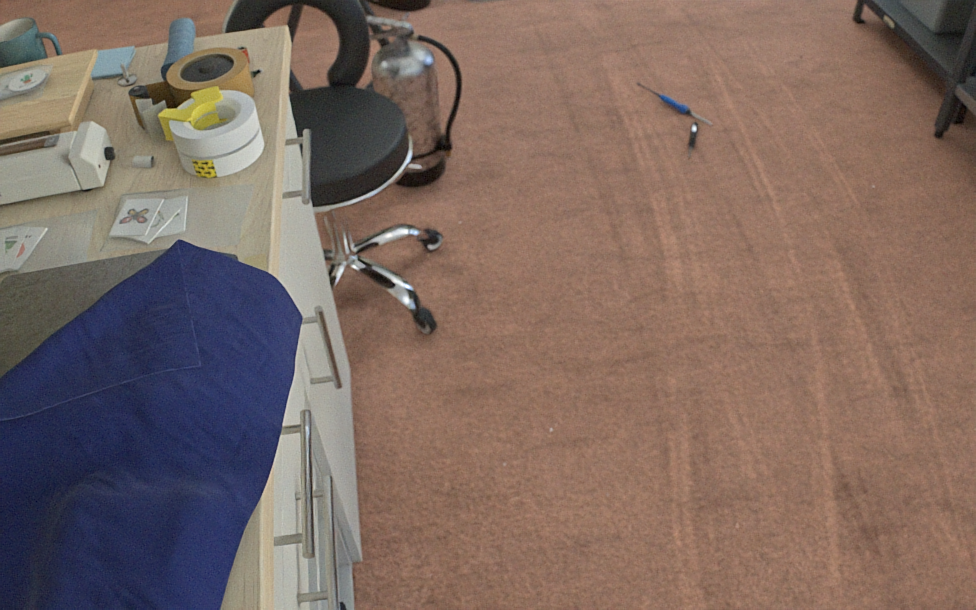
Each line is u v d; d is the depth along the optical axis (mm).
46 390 694
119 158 1013
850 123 2618
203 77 1049
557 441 1784
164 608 567
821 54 2938
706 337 1982
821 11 3189
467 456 1762
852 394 1848
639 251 2199
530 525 1643
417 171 2363
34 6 3487
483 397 1872
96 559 593
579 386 1888
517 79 2821
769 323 2009
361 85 2821
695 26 3084
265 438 710
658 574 1559
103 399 688
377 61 2163
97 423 678
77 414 679
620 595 1532
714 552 1587
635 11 3173
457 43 3011
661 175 2429
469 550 1607
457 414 1840
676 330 2000
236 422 708
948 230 2241
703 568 1564
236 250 882
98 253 885
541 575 1566
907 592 1501
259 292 826
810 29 3076
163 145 1029
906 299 2055
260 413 725
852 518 1624
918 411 1806
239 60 1072
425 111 2238
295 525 901
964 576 1513
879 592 1506
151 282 781
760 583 1536
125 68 1135
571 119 2642
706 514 1648
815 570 1548
